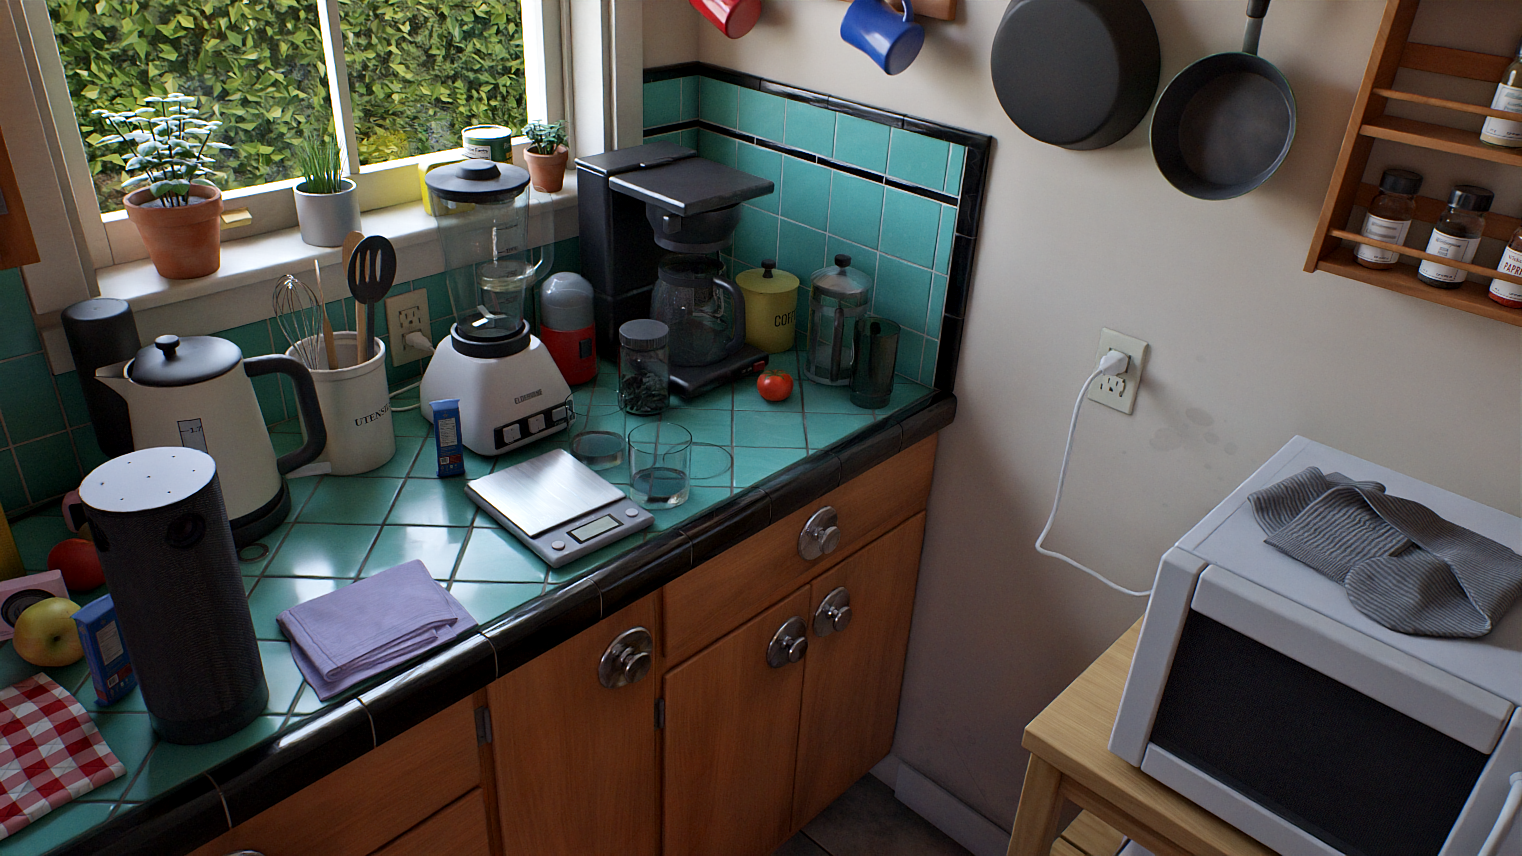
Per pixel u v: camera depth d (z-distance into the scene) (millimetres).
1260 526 1130
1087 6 1316
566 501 1403
